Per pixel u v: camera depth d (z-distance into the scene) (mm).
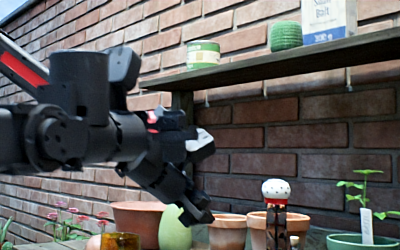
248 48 1379
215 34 1503
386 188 1007
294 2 1247
